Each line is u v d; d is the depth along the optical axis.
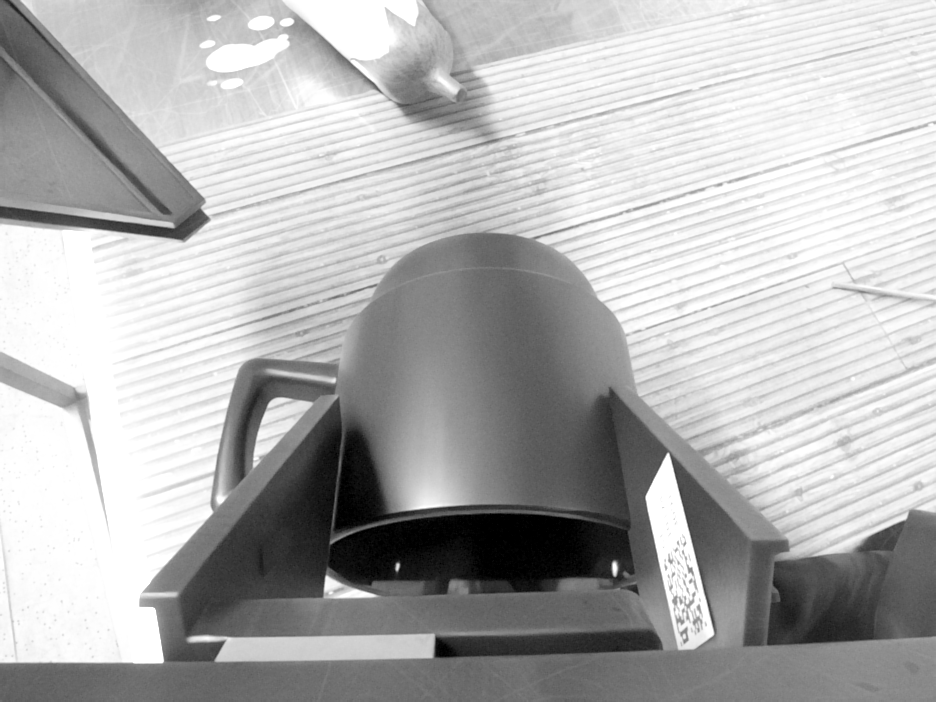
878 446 0.303
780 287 0.331
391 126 0.352
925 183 0.363
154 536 0.268
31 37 0.130
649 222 0.340
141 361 0.295
